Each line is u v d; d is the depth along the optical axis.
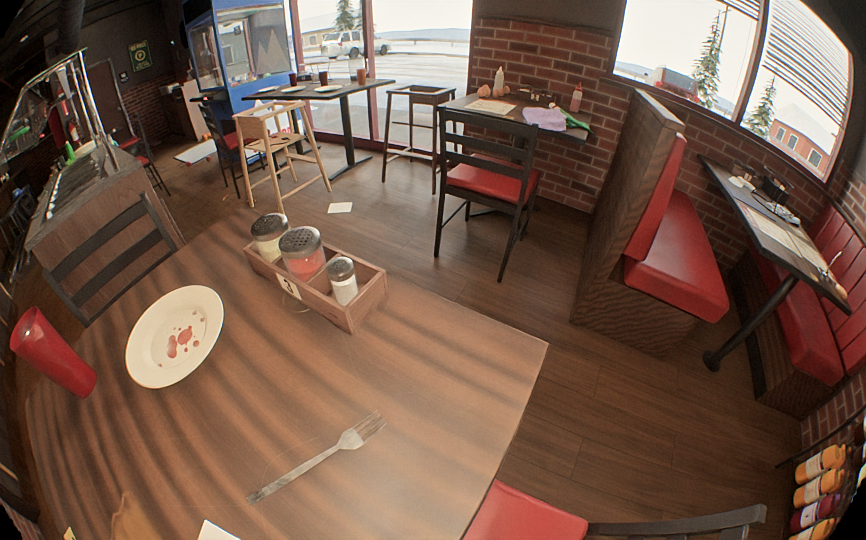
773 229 0.711
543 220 1.946
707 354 1.122
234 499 0.228
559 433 0.946
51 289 1.314
